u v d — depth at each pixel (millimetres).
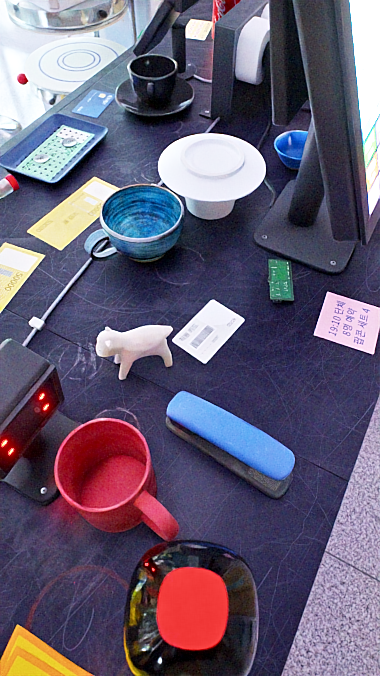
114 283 607
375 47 380
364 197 417
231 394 519
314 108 370
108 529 420
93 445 433
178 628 205
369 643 1138
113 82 888
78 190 709
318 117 374
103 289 601
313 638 1142
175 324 572
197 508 449
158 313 581
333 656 1122
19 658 377
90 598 406
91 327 567
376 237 662
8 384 357
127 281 609
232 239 655
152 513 366
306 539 435
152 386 523
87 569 418
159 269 622
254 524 442
